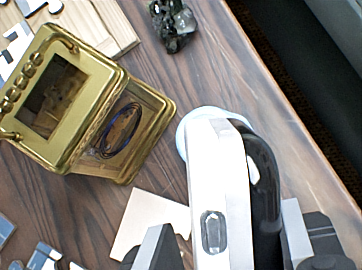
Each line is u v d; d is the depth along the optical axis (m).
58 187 0.515
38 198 0.519
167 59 0.504
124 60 0.516
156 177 0.491
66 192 0.512
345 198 0.445
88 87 0.361
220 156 0.123
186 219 0.471
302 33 0.823
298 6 0.826
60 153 0.360
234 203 0.121
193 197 0.122
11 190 0.528
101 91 0.359
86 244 0.499
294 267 0.114
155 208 0.480
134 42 0.507
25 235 0.517
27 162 0.528
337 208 0.446
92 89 0.360
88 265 0.496
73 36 0.379
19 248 0.517
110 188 0.501
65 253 0.504
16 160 0.531
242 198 0.121
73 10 0.533
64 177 0.515
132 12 0.520
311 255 0.114
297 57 0.881
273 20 0.908
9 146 0.535
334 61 0.800
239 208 0.121
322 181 0.451
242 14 1.369
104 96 0.364
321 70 0.810
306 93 1.077
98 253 0.495
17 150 0.532
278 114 0.469
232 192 0.120
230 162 0.122
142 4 0.519
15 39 0.539
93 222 0.501
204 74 0.492
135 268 0.129
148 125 0.466
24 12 0.540
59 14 0.536
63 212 0.510
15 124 0.372
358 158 0.939
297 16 0.826
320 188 0.451
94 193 0.505
